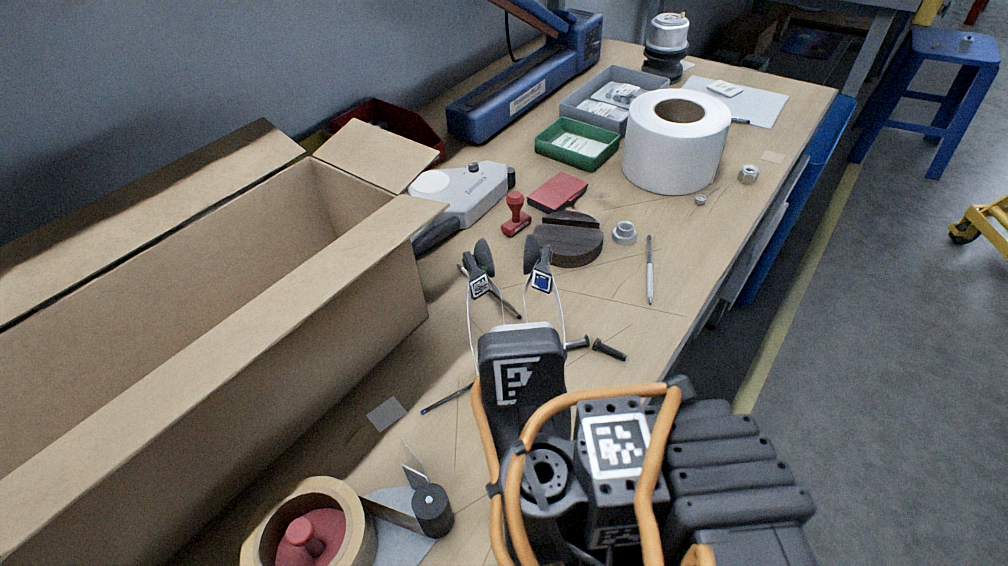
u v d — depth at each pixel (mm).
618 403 252
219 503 491
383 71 953
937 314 1576
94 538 396
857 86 1473
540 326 327
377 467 526
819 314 1595
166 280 509
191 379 359
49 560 374
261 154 567
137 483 407
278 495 456
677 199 812
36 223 620
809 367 1463
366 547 439
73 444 335
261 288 607
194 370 367
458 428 552
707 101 811
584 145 922
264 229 577
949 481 1227
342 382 569
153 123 679
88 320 466
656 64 1065
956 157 2143
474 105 920
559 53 1067
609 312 657
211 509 485
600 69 1148
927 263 1727
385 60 947
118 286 475
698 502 217
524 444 247
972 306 1593
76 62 589
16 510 300
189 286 532
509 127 988
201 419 433
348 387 582
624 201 814
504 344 312
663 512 229
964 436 1303
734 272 993
